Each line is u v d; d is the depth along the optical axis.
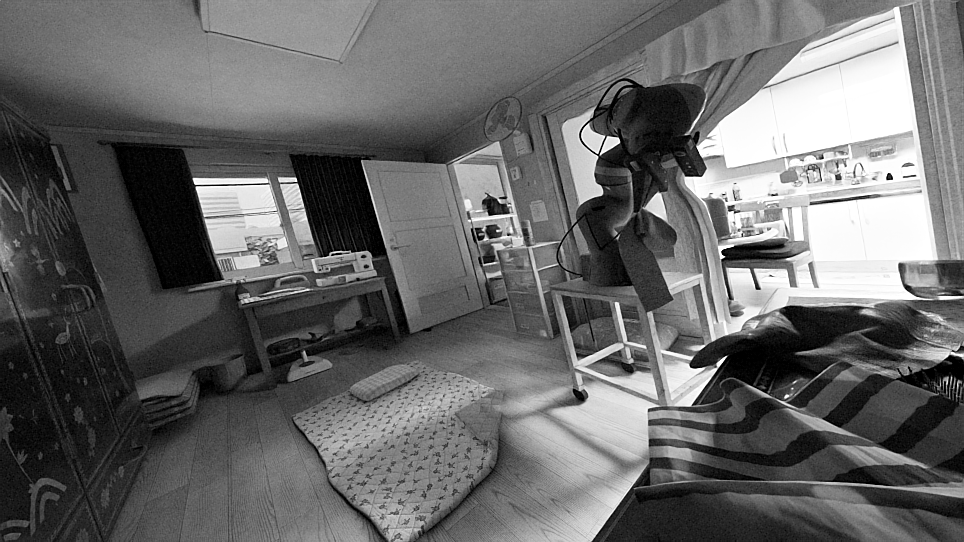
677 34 1.449
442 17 1.399
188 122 2.018
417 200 2.885
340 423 1.425
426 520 0.856
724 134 3.224
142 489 1.181
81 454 0.887
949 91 1.013
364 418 1.437
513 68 1.930
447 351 2.170
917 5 1.024
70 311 1.071
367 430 1.337
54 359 0.903
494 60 1.810
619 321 1.495
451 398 1.505
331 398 1.652
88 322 1.171
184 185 2.107
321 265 2.331
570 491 0.902
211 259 2.174
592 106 1.942
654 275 0.597
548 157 2.226
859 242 2.509
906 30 1.054
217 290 2.215
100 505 0.898
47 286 0.983
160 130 2.071
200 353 2.125
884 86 2.436
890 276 2.370
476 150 2.818
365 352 2.402
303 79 1.723
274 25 1.247
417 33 1.481
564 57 1.888
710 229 1.560
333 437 1.313
